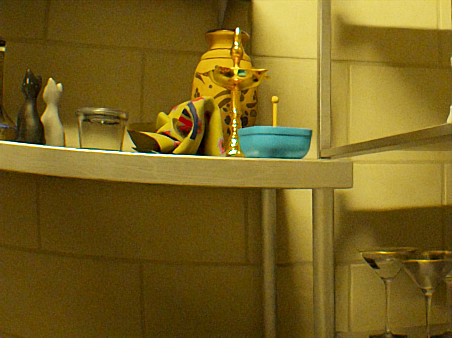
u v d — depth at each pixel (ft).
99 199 4.169
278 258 4.473
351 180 3.052
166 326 4.102
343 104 4.881
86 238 4.072
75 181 4.140
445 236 4.905
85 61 4.346
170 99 4.487
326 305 2.939
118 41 4.452
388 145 3.373
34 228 3.959
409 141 3.140
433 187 4.958
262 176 2.926
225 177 2.872
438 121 5.092
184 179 2.811
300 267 4.509
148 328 4.055
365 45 5.035
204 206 4.399
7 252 3.837
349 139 4.842
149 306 4.101
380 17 5.126
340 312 4.517
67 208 4.076
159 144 2.973
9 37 4.191
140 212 4.244
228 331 4.233
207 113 3.248
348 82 4.936
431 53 5.195
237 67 3.766
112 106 4.344
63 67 4.284
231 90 3.742
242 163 2.911
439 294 4.779
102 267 4.062
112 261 4.098
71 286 3.949
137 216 4.230
